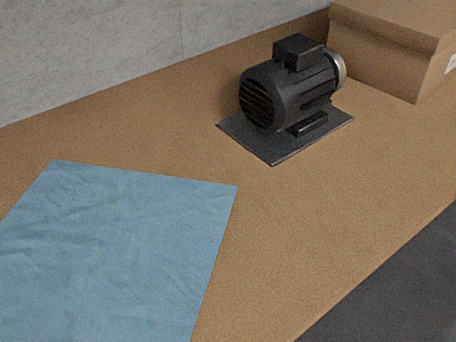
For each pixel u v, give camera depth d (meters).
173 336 0.407
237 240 0.494
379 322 0.634
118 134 0.644
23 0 0.659
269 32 0.909
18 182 0.566
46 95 0.766
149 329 0.412
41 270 0.462
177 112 0.687
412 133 0.646
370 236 0.499
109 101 0.711
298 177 0.574
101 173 0.577
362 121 0.669
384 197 0.546
